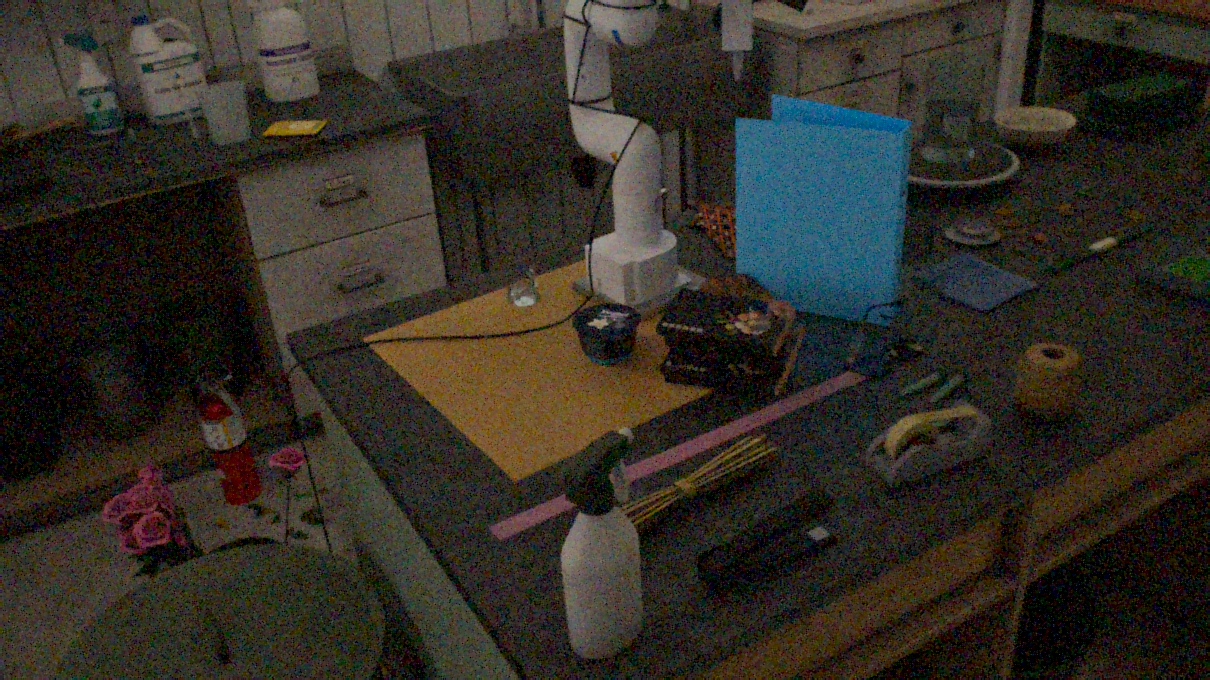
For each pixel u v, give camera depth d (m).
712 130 3.986
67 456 2.887
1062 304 1.643
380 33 3.294
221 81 3.081
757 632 1.101
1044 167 2.155
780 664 1.208
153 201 3.125
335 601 1.631
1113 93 2.288
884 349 1.553
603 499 0.990
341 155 2.741
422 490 1.336
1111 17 3.571
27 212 2.374
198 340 2.946
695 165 4.161
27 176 2.562
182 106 2.875
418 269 2.996
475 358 1.623
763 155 1.583
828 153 1.533
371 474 1.552
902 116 3.766
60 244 3.037
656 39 3.705
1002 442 1.338
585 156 3.494
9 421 2.705
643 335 1.649
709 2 3.773
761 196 1.617
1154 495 1.492
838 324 1.637
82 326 3.163
